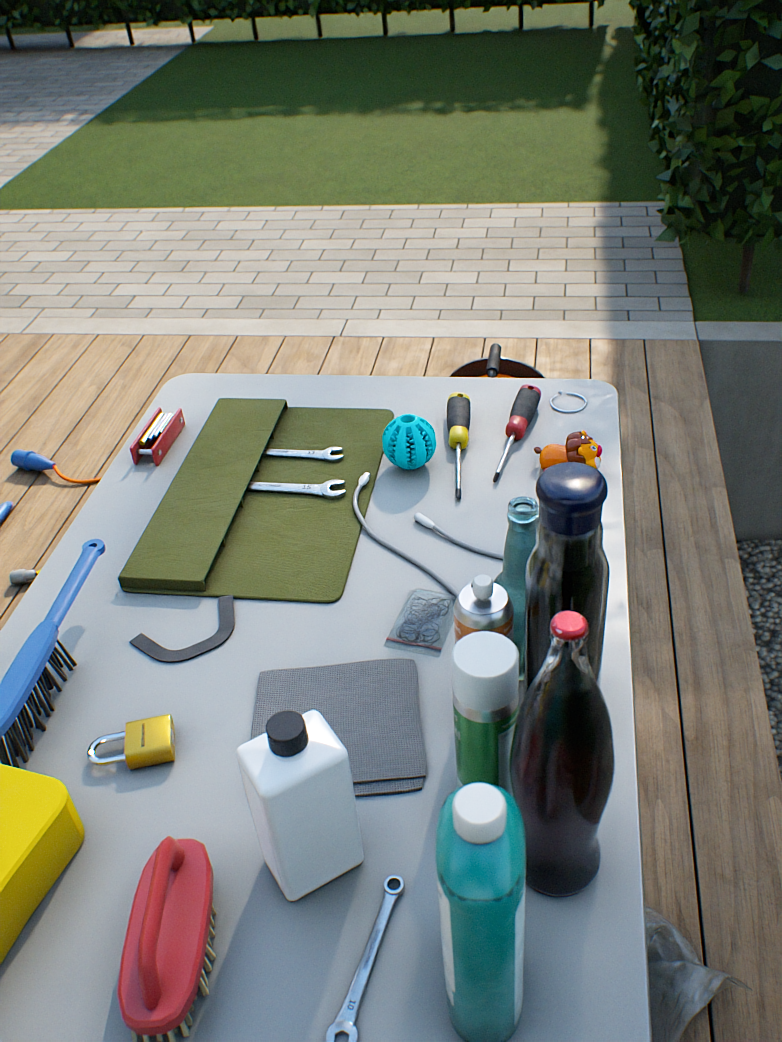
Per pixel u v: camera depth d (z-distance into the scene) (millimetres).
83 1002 729
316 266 3522
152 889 706
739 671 1863
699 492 2313
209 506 1184
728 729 1756
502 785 789
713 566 2103
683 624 1972
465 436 1265
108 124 5199
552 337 2974
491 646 734
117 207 4161
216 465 1253
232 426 1326
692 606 2011
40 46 6931
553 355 2885
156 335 3169
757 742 1729
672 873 1540
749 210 2939
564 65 5524
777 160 2822
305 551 1127
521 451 1266
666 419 2572
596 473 754
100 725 944
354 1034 693
